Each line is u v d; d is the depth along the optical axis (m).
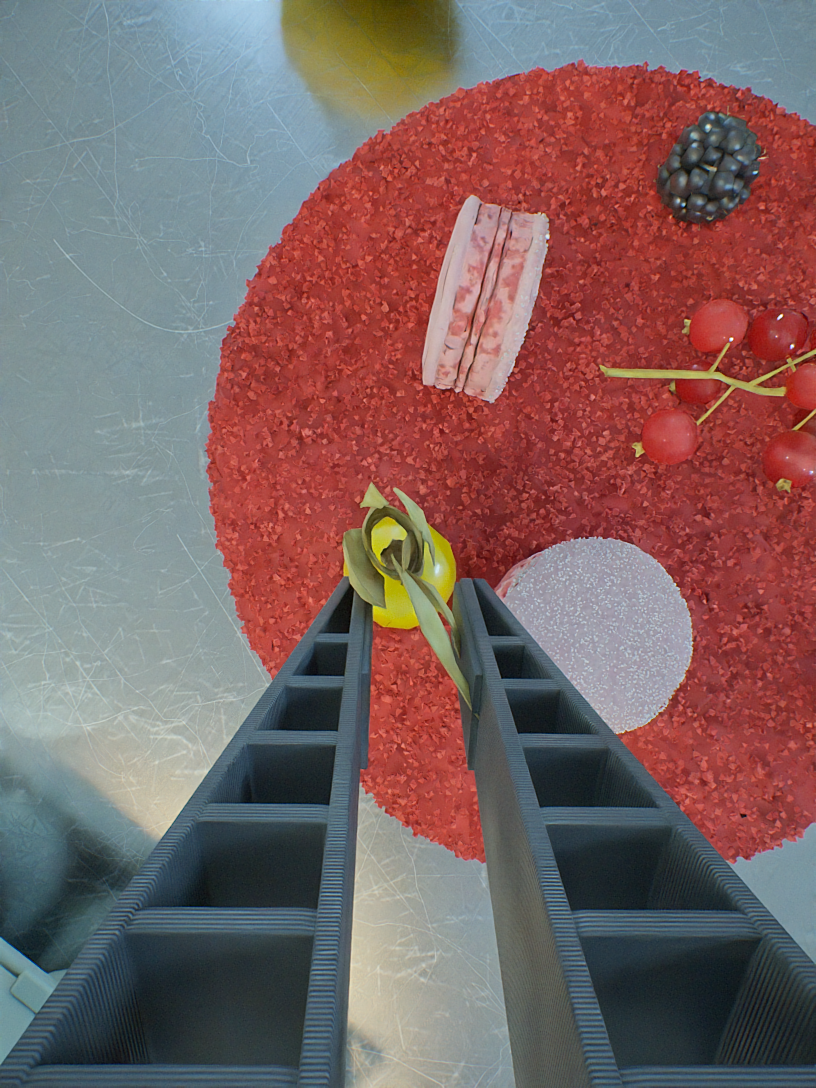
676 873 0.063
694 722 0.150
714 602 0.152
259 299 0.150
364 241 0.152
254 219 0.200
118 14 0.202
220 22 0.203
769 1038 0.052
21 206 0.198
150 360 0.197
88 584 0.192
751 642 0.150
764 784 0.150
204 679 0.192
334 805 0.064
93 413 0.195
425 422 0.151
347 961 0.063
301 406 0.150
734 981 0.054
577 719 0.081
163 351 0.197
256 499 0.150
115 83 0.201
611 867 0.065
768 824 0.148
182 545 0.194
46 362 0.195
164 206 0.199
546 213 0.154
